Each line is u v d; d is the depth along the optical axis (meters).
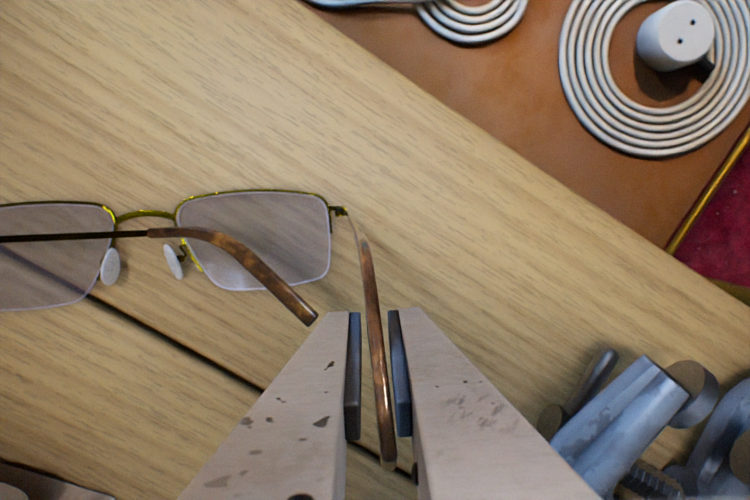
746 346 0.245
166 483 0.223
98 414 0.218
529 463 0.059
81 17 0.208
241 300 0.221
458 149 0.226
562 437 0.203
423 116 0.223
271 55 0.216
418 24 0.561
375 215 0.224
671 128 0.590
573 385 0.238
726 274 0.838
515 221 0.231
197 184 0.216
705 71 0.585
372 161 0.222
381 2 0.547
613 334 0.239
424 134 0.224
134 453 0.221
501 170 0.228
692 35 0.554
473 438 0.064
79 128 0.210
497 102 0.575
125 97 0.211
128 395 0.219
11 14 0.205
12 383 0.214
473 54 0.569
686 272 0.240
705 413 0.191
